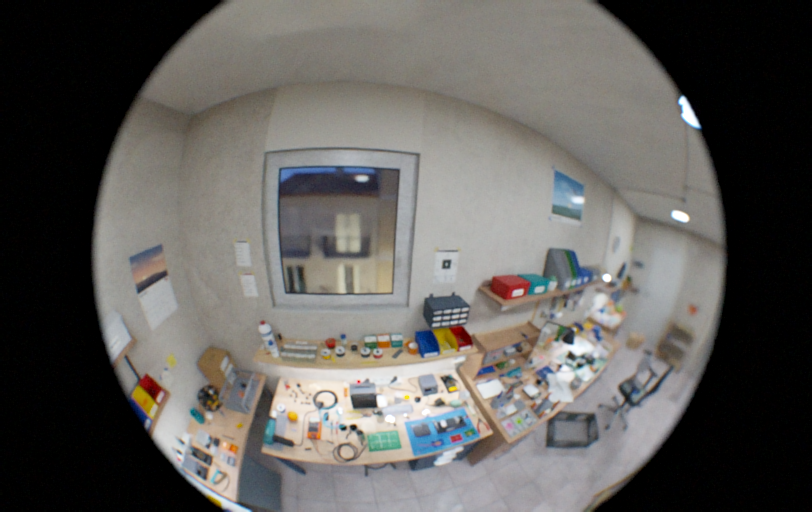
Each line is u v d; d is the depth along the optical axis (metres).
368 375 1.162
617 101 0.281
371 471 0.808
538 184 1.085
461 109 0.843
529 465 0.693
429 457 0.714
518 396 0.961
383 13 0.247
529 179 1.057
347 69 0.571
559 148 1.060
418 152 0.866
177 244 0.582
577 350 1.242
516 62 0.408
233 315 0.826
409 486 0.689
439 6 0.207
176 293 0.551
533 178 1.063
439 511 0.428
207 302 0.752
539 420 0.719
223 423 0.420
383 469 0.842
